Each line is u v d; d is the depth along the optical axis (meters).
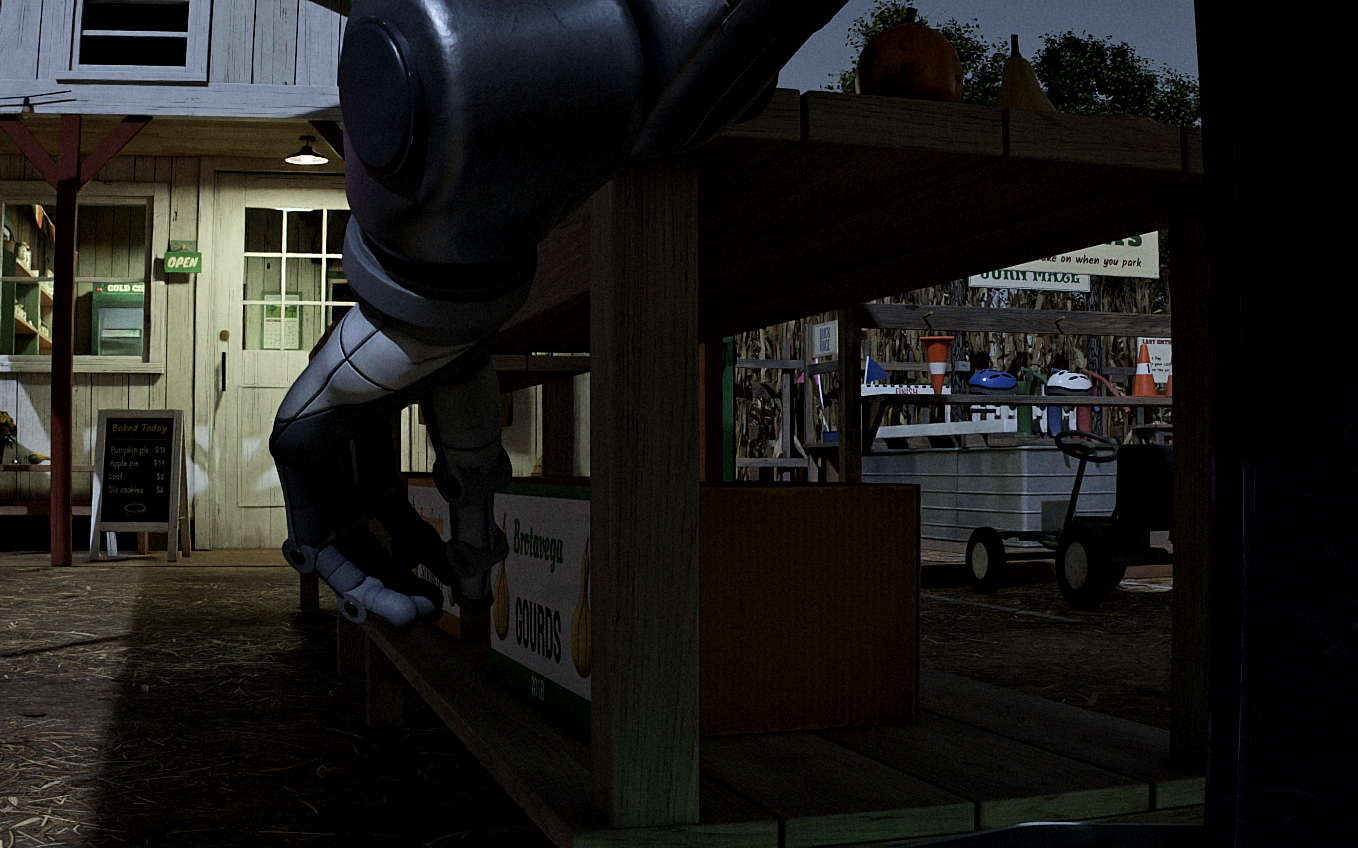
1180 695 1.179
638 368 1.018
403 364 0.527
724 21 0.456
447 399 0.585
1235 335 0.462
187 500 7.462
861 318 6.187
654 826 1.012
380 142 0.466
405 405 0.613
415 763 2.361
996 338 17.079
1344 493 0.425
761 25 0.459
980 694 1.592
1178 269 1.189
